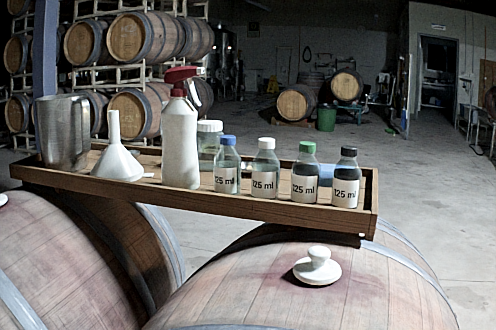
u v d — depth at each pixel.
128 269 0.868
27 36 4.535
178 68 0.733
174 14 4.861
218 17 12.793
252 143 5.834
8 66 4.684
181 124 0.743
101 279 0.776
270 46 13.985
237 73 11.682
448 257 2.534
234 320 0.478
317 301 0.500
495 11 10.425
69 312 0.657
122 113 4.290
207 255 2.599
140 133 4.224
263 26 13.836
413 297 0.554
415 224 3.112
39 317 0.593
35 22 2.465
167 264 1.056
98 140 4.528
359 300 0.507
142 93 4.187
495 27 7.538
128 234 0.947
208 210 0.725
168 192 0.739
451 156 5.492
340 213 0.657
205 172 0.913
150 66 4.855
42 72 2.558
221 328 0.464
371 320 0.471
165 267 1.038
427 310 0.540
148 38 3.932
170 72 0.734
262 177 0.716
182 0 4.985
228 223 3.112
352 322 0.462
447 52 12.266
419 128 7.762
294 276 0.560
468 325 1.763
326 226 0.670
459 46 7.999
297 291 0.523
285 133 6.617
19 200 0.794
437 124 8.496
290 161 0.953
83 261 0.762
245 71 13.683
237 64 11.752
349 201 0.685
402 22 10.110
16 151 5.240
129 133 4.333
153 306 0.913
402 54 9.260
